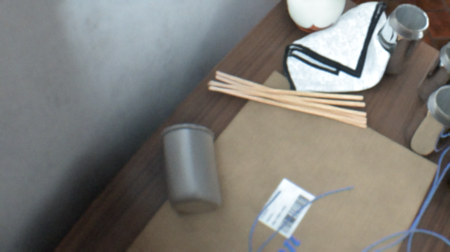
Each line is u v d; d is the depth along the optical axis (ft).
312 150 2.115
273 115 2.181
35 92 1.301
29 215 1.413
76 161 1.745
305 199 1.924
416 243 1.927
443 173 2.172
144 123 2.346
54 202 1.624
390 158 2.212
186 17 2.293
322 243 1.794
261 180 1.921
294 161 2.044
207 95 2.145
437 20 7.010
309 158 2.080
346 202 1.974
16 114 1.212
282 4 2.722
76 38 1.458
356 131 2.266
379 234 1.902
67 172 1.687
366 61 2.571
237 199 1.816
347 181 2.054
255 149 2.021
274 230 1.769
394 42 2.418
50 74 1.366
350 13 2.739
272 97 2.186
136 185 1.686
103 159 2.013
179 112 2.024
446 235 1.995
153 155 1.821
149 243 1.514
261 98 2.165
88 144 1.814
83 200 1.919
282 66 2.418
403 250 1.885
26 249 1.407
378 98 2.466
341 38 2.587
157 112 2.457
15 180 1.271
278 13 2.664
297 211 1.860
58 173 1.608
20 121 1.245
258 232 1.738
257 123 2.121
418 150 2.250
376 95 2.476
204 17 2.504
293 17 2.515
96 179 2.002
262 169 1.961
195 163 1.652
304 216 1.863
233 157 1.953
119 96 1.956
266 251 1.687
